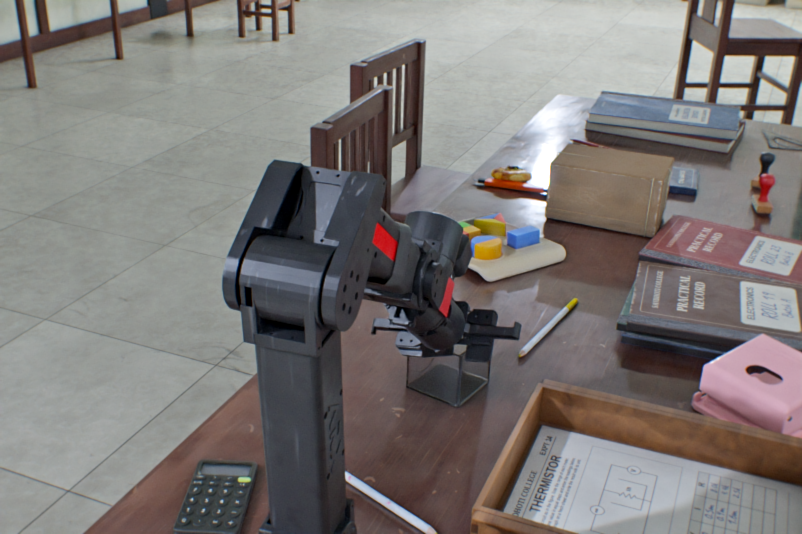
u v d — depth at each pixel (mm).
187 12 6234
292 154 4244
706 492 1030
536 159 2025
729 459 1071
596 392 1119
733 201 1834
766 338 1202
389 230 770
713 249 1597
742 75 5757
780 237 1650
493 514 921
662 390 1226
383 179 682
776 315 1336
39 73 5370
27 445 2293
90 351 2690
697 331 1288
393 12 7231
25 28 4955
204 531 952
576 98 2464
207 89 5164
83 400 2470
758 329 1299
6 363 2621
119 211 3607
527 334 1348
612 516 991
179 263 3216
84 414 2414
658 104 2259
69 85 5163
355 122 2084
